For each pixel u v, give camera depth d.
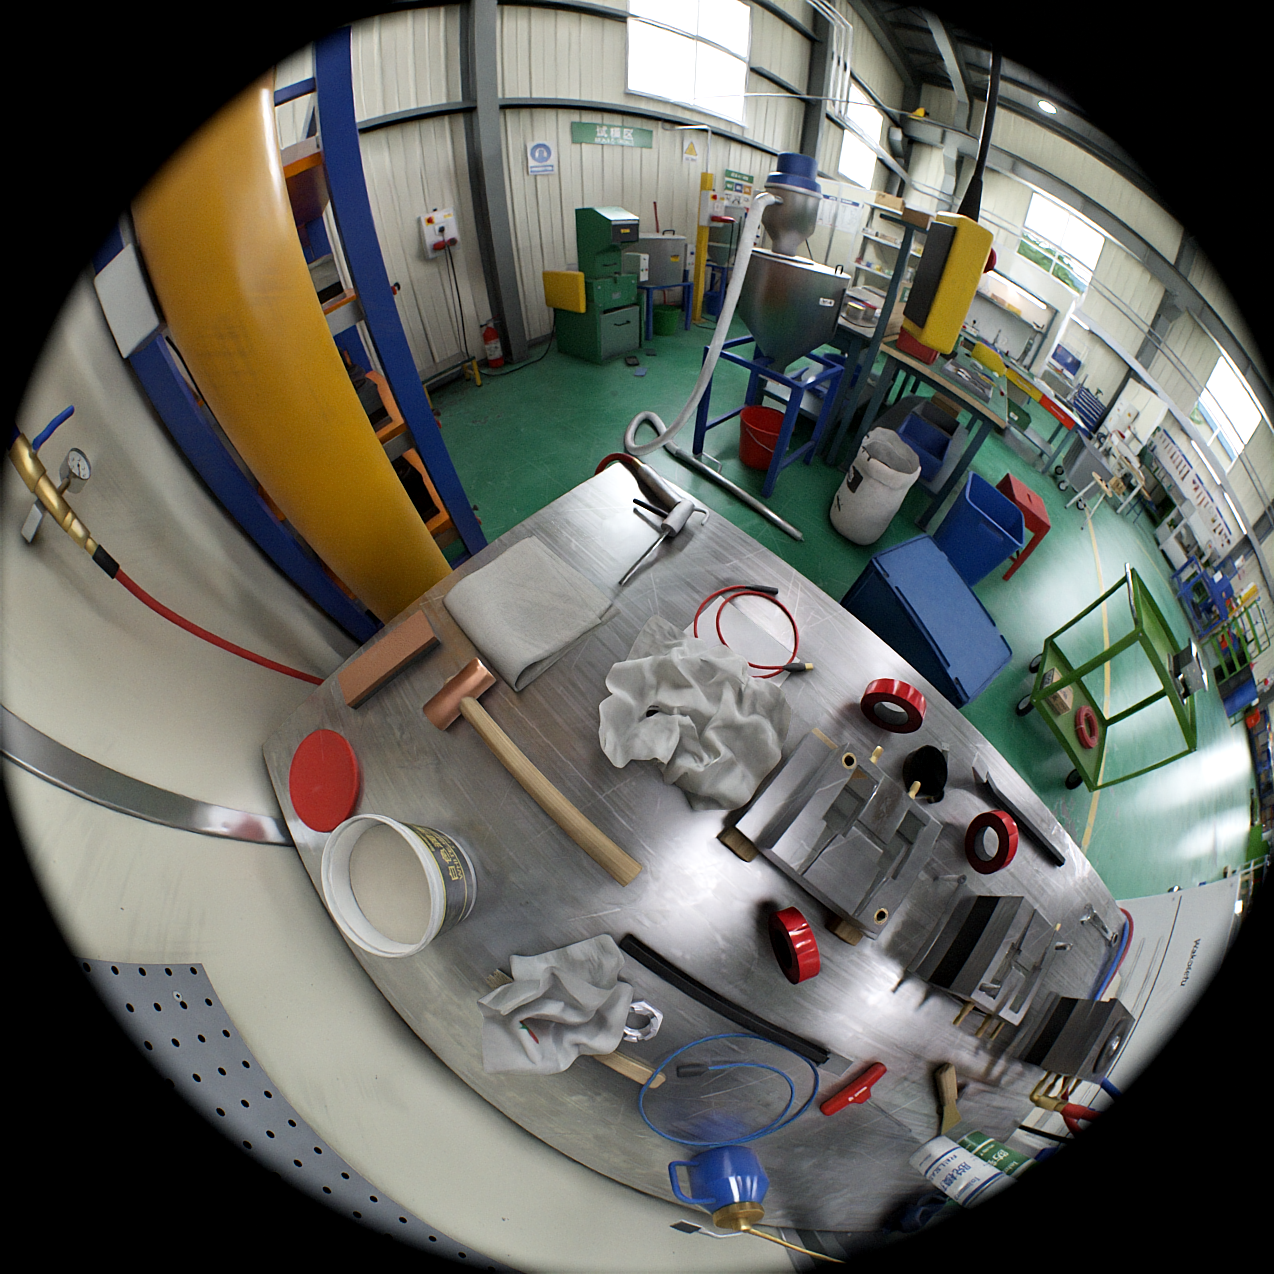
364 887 0.230
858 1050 0.188
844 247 2.685
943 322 0.260
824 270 0.901
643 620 0.449
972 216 0.138
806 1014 0.226
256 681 0.421
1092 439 3.498
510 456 1.849
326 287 0.467
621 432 1.951
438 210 1.238
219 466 0.437
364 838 0.252
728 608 0.459
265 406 0.266
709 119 1.450
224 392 0.207
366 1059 0.116
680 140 1.621
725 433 1.975
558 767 0.363
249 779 0.283
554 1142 0.124
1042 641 1.352
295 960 0.157
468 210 1.416
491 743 0.348
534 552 0.491
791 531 1.566
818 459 1.903
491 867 0.307
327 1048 0.094
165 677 0.198
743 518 1.634
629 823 0.338
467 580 0.453
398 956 0.176
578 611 0.447
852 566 1.523
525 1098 0.163
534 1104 0.159
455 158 0.988
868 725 0.386
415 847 0.227
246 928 0.131
